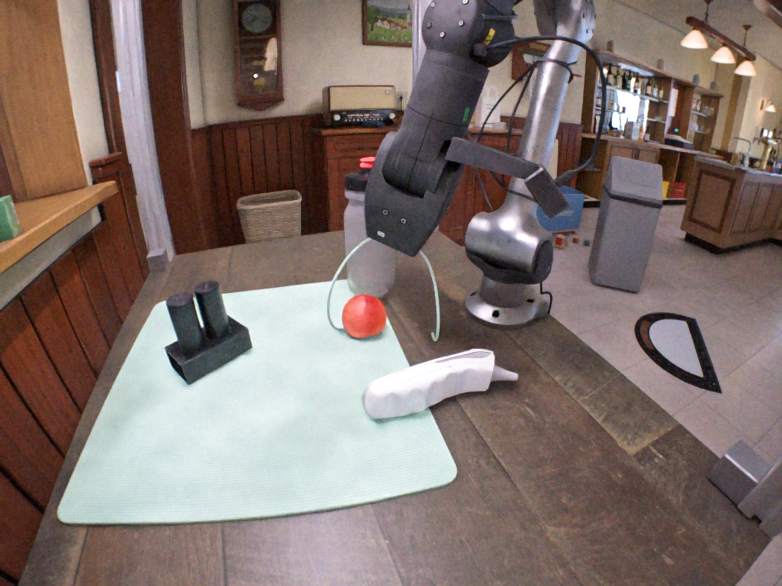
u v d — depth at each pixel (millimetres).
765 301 2012
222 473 280
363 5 2161
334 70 2349
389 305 547
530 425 337
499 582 203
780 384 1262
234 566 210
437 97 307
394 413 339
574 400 363
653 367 1489
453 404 369
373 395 326
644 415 331
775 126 4566
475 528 244
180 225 1810
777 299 2034
